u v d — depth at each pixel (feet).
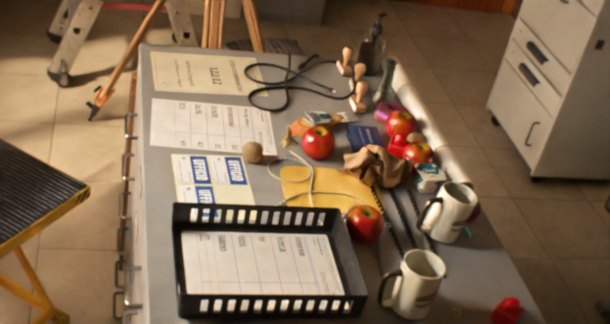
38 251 8.889
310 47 14.450
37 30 13.141
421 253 4.908
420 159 6.129
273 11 14.892
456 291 5.197
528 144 11.788
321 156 6.099
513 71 12.406
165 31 13.937
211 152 6.002
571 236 11.031
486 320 5.016
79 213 9.553
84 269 8.794
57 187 6.591
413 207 5.869
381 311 4.916
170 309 4.608
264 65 7.299
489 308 5.116
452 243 5.615
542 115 11.524
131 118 7.751
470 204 5.392
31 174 6.671
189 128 6.216
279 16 15.047
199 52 7.291
